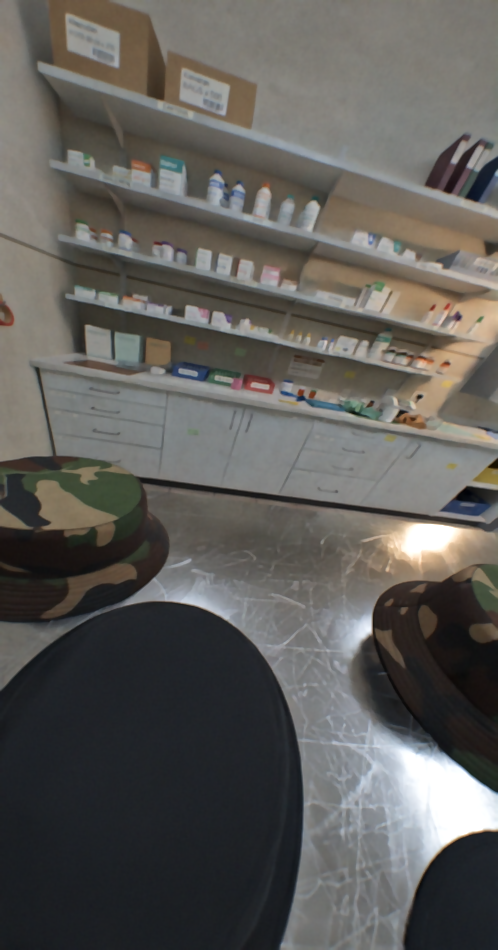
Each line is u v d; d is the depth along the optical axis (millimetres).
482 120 1147
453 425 1938
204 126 1013
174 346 1701
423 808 214
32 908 97
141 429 1557
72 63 920
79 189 1229
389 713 268
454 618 281
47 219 1184
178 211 1236
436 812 213
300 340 1692
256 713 160
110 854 108
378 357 1663
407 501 1990
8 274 1062
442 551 530
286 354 1744
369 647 325
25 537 244
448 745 248
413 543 536
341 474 1808
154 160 1202
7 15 840
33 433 1438
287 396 1702
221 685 166
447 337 1581
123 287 1490
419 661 291
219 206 1133
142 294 1521
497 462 2145
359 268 1464
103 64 921
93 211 1303
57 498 288
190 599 336
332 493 1922
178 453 1672
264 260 1435
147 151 1184
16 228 1048
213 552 413
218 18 984
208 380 1593
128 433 1573
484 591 287
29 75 952
